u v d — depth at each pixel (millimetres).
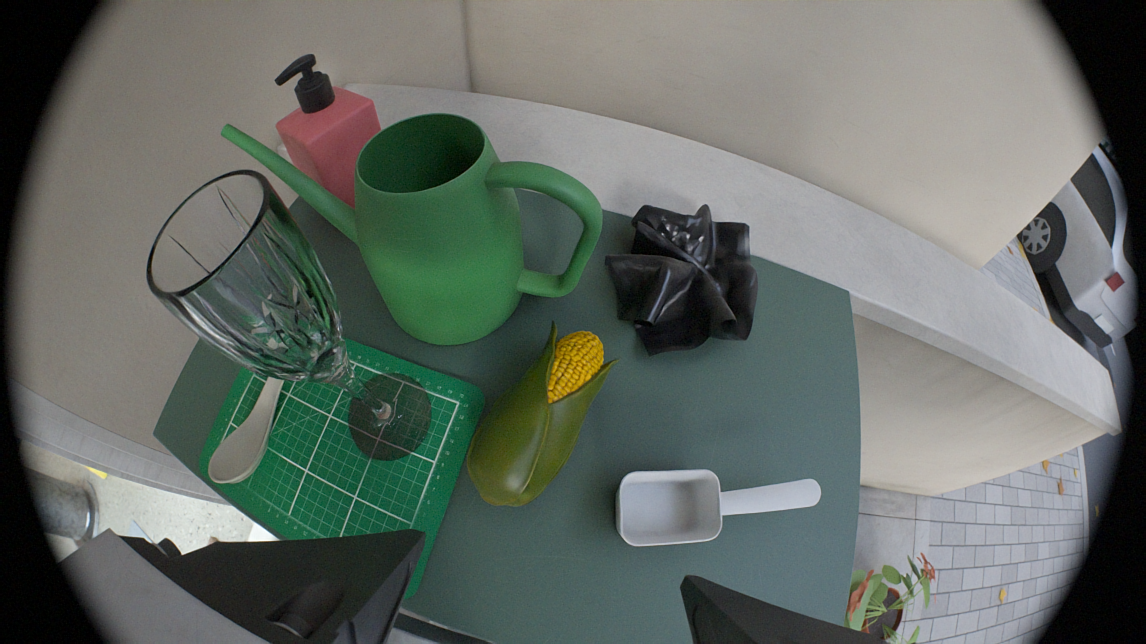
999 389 443
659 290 303
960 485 890
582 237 259
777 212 452
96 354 236
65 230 171
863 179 865
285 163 254
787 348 348
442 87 867
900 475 919
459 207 222
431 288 252
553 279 324
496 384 311
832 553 252
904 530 998
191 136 308
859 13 533
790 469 289
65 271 181
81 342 213
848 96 703
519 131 486
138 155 242
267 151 242
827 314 373
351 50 525
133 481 327
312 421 276
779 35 657
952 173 709
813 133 825
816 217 458
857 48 600
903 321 401
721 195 455
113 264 246
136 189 254
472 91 1019
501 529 256
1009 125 510
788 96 772
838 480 285
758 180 481
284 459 257
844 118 754
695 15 688
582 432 297
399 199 205
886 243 455
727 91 823
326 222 383
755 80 772
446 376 307
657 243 350
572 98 970
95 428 233
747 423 309
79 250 195
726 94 830
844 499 276
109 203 222
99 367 241
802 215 456
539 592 235
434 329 298
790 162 922
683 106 899
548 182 223
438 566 238
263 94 395
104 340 246
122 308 269
